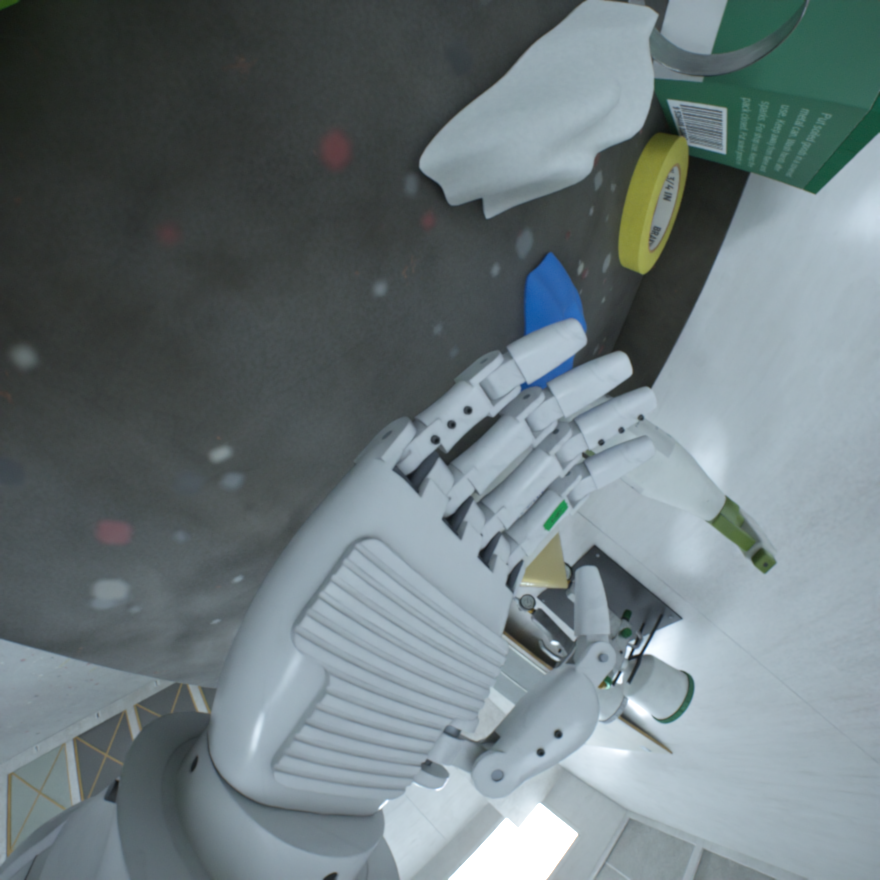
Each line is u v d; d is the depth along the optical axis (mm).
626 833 730
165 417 63
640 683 351
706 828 451
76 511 52
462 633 71
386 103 53
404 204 77
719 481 311
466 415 88
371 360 106
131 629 81
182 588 95
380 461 76
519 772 58
